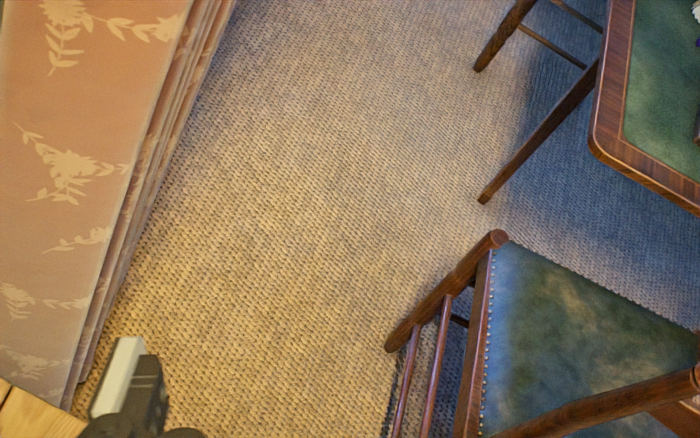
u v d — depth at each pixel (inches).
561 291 52.54
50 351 38.46
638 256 83.33
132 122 25.10
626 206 86.45
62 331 36.74
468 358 50.19
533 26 96.50
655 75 51.00
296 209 71.60
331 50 82.72
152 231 65.68
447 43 89.39
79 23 21.65
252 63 78.26
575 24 99.86
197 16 25.33
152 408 8.36
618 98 48.35
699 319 82.01
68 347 38.33
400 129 80.51
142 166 31.41
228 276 66.06
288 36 81.67
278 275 67.71
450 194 78.54
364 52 84.20
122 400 8.28
